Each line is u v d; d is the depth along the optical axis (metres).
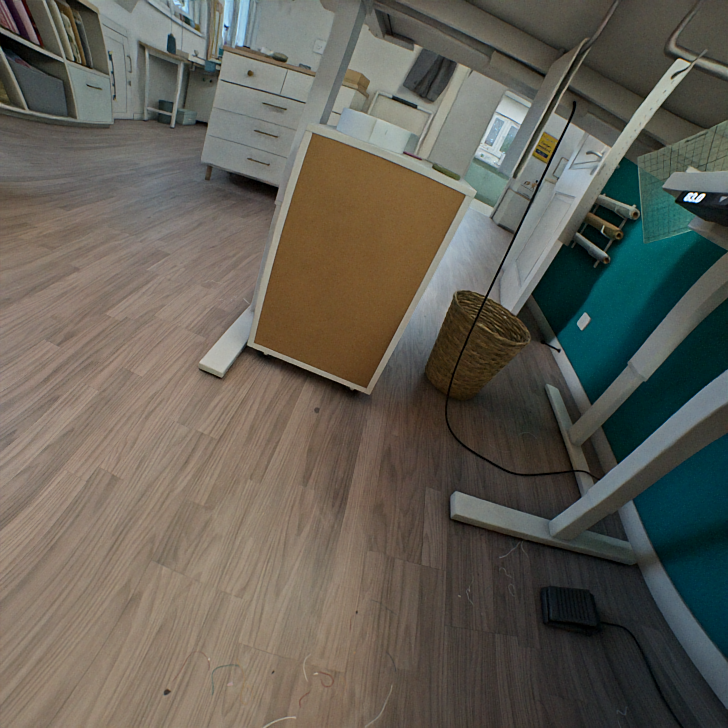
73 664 0.388
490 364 1.104
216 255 1.389
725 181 0.340
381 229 0.722
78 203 1.346
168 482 0.651
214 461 0.730
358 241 0.745
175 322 1.006
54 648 0.392
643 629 0.735
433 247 0.726
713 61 0.411
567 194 1.701
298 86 1.676
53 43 2.008
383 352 0.898
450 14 0.577
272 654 0.485
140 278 1.099
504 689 0.541
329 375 0.966
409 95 1.968
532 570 0.782
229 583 0.554
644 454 0.653
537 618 0.678
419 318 1.595
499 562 0.775
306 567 0.630
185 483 0.665
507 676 0.561
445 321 1.153
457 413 1.167
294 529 0.683
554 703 0.548
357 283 0.803
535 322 2.222
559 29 0.522
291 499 0.732
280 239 0.769
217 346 0.954
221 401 0.858
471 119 3.262
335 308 0.849
